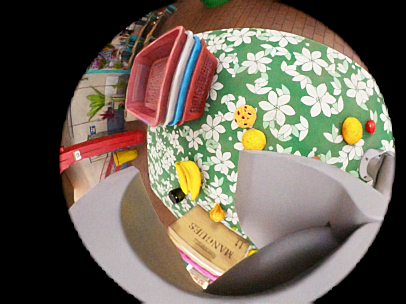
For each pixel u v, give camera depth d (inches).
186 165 17.70
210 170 18.41
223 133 15.26
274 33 7.15
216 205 19.24
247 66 10.71
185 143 19.66
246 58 10.34
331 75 6.31
